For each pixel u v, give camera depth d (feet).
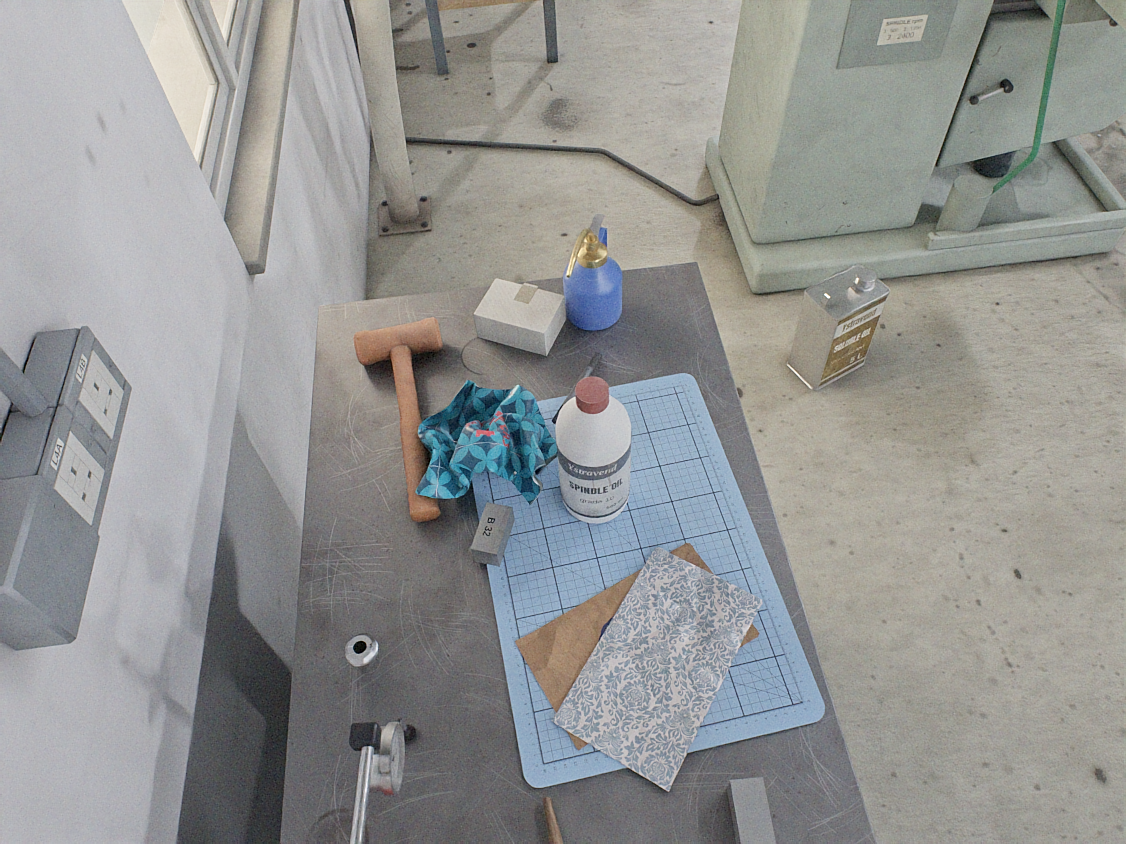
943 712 5.567
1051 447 6.748
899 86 6.620
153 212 3.460
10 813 2.145
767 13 6.777
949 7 6.134
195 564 3.446
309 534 3.240
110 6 3.297
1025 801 5.231
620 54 10.346
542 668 2.877
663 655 2.883
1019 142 7.408
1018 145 7.433
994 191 7.352
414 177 9.094
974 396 7.076
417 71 10.304
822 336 6.718
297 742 2.780
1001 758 5.384
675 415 3.489
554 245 8.374
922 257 7.701
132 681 2.830
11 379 2.197
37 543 2.119
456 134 9.518
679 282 3.958
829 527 6.405
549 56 10.222
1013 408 6.987
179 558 3.305
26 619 2.101
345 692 2.872
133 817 2.731
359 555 3.178
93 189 2.980
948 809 5.221
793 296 7.835
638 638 2.922
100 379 2.532
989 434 6.845
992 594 6.037
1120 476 6.566
